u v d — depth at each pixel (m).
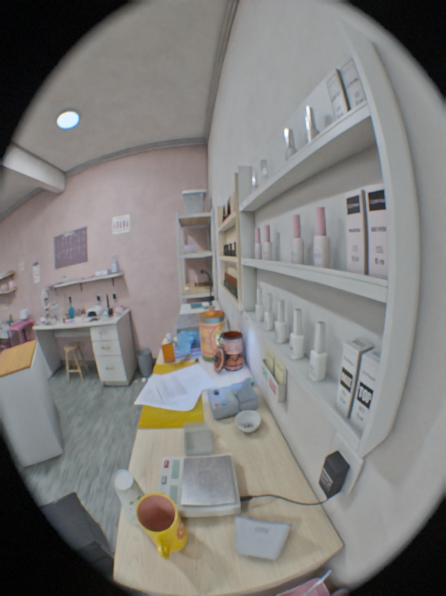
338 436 0.285
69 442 1.174
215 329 1.017
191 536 0.268
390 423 0.170
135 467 0.422
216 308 1.840
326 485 0.255
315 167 0.282
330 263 0.307
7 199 1.324
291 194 0.413
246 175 0.662
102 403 1.886
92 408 1.756
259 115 0.555
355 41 0.093
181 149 2.531
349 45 0.098
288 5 0.205
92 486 0.881
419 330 0.150
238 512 0.324
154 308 2.783
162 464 0.421
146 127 1.931
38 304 2.220
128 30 0.530
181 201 2.658
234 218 0.823
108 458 1.207
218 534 0.279
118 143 2.045
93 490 0.853
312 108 0.246
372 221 0.166
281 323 0.462
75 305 2.455
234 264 1.107
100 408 1.795
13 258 1.876
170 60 1.010
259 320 0.624
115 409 1.842
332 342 0.313
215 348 1.031
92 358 2.630
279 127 0.436
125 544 0.200
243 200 0.674
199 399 0.756
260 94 0.515
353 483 0.224
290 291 0.466
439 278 0.120
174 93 1.467
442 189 0.096
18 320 2.001
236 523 0.264
